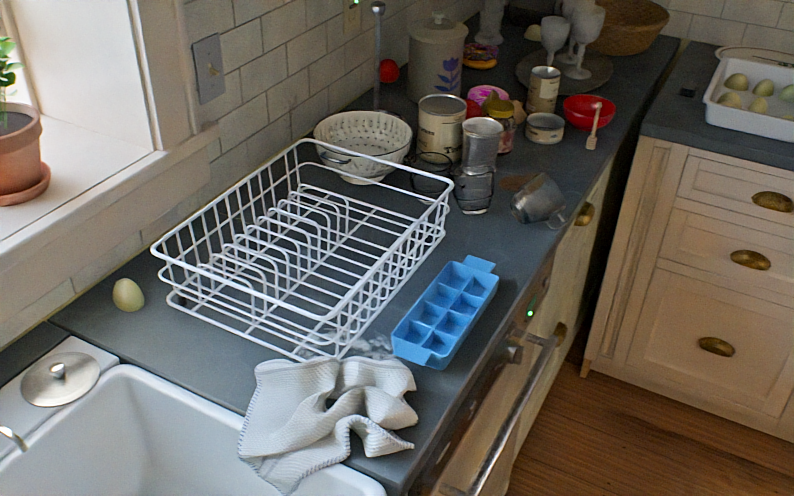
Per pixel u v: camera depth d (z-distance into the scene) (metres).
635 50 2.091
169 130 1.238
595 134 1.704
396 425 0.958
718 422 2.200
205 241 1.315
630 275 2.036
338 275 1.249
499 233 1.366
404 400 1.016
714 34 2.196
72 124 1.310
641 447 2.118
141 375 1.048
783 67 1.914
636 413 2.218
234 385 1.039
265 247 1.272
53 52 1.234
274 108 1.526
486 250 1.321
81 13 1.153
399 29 1.930
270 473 0.944
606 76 1.944
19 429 0.963
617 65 2.048
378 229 1.363
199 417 1.012
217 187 1.433
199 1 1.234
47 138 1.265
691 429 2.175
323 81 1.668
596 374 2.345
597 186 1.817
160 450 1.117
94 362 1.059
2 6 1.215
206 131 1.308
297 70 1.561
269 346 1.071
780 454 2.111
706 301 1.972
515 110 1.704
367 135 1.569
